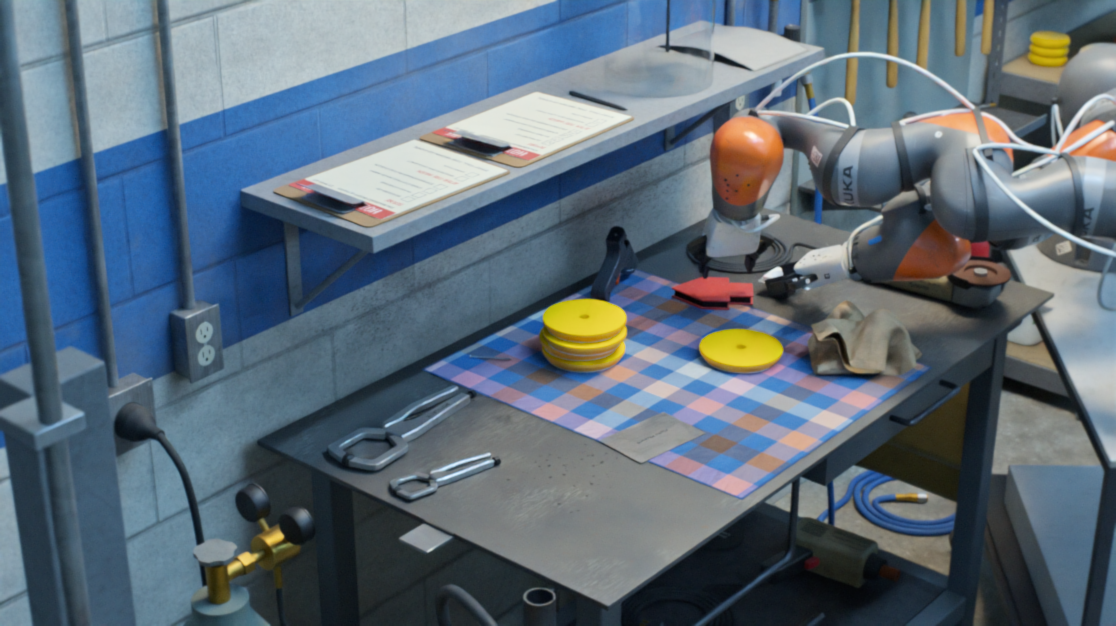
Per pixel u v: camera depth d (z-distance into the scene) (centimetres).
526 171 299.4
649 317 349.3
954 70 467.1
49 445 146.9
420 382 325.8
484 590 375.1
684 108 328.6
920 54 434.7
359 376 327.3
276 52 290.4
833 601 383.3
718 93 335.7
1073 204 305.5
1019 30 494.8
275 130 295.0
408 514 286.7
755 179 323.2
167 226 283.1
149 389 283.6
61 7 256.5
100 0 261.4
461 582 368.2
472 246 341.5
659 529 281.6
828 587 388.1
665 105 329.0
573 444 305.5
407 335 334.3
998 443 488.2
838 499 462.8
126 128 271.6
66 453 148.1
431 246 332.6
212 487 306.5
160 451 295.1
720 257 375.2
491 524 283.1
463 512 286.2
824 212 439.6
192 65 278.0
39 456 153.0
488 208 342.0
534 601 269.6
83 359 156.1
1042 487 404.9
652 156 378.1
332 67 300.9
